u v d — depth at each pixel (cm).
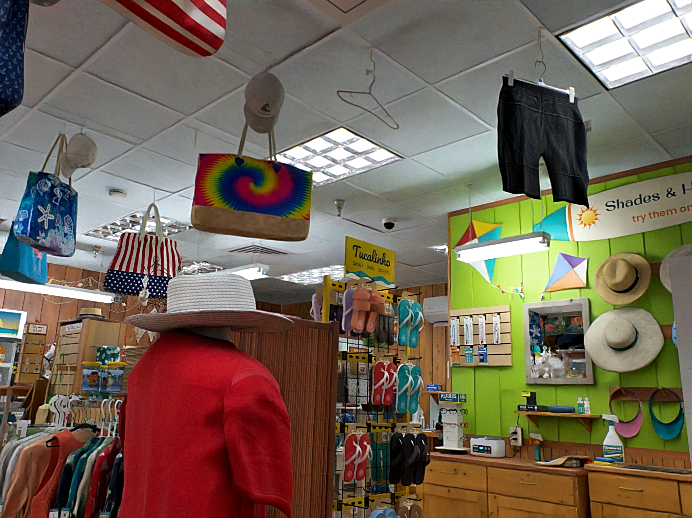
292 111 316.2
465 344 426.9
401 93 293.8
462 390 429.7
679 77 273.2
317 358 213.0
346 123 326.7
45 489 244.3
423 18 236.9
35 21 249.7
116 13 241.9
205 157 251.9
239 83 290.2
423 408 725.1
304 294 860.2
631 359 338.2
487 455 383.9
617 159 362.7
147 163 395.2
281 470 106.5
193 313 107.6
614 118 312.5
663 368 340.5
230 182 251.9
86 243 611.7
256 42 257.1
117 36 256.2
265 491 103.4
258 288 826.9
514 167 220.5
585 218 384.8
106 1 104.3
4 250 392.5
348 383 267.2
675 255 344.0
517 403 398.0
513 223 427.2
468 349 425.4
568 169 230.1
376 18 237.8
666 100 293.2
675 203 348.6
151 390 111.0
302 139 349.4
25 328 480.5
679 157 356.2
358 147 368.6
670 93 286.8
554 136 231.0
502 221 434.0
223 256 646.8
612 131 326.9
